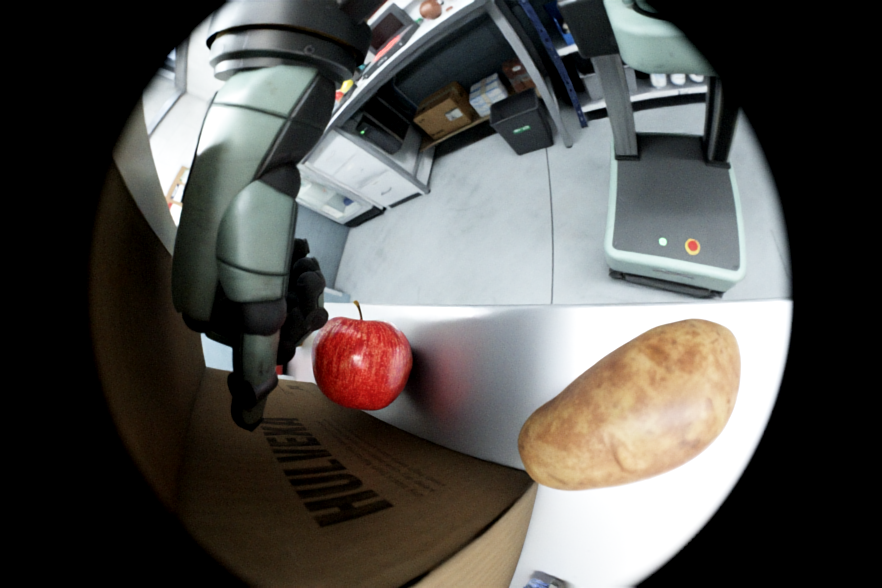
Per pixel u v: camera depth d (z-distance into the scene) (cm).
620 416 5.4
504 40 93.8
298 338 10.7
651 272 56.8
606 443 5.3
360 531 5.1
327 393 14.1
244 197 5.5
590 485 5.5
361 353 13.9
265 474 6.7
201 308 5.9
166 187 113.2
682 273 47.1
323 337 14.6
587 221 93.5
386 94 147.7
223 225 5.4
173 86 89.6
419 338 19.5
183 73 80.8
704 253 41.2
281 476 7.0
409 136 167.8
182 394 7.7
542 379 12.3
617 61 32.6
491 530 6.0
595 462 5.4
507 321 14.8
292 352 10.7
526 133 110.0
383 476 9.5
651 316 9.2
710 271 39.4
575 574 6.1
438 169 180.5
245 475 6.0
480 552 5.4
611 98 44.4
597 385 6.9
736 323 5.8
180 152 117.1
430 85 137.1
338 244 252.1
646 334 6.9
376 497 7.5
